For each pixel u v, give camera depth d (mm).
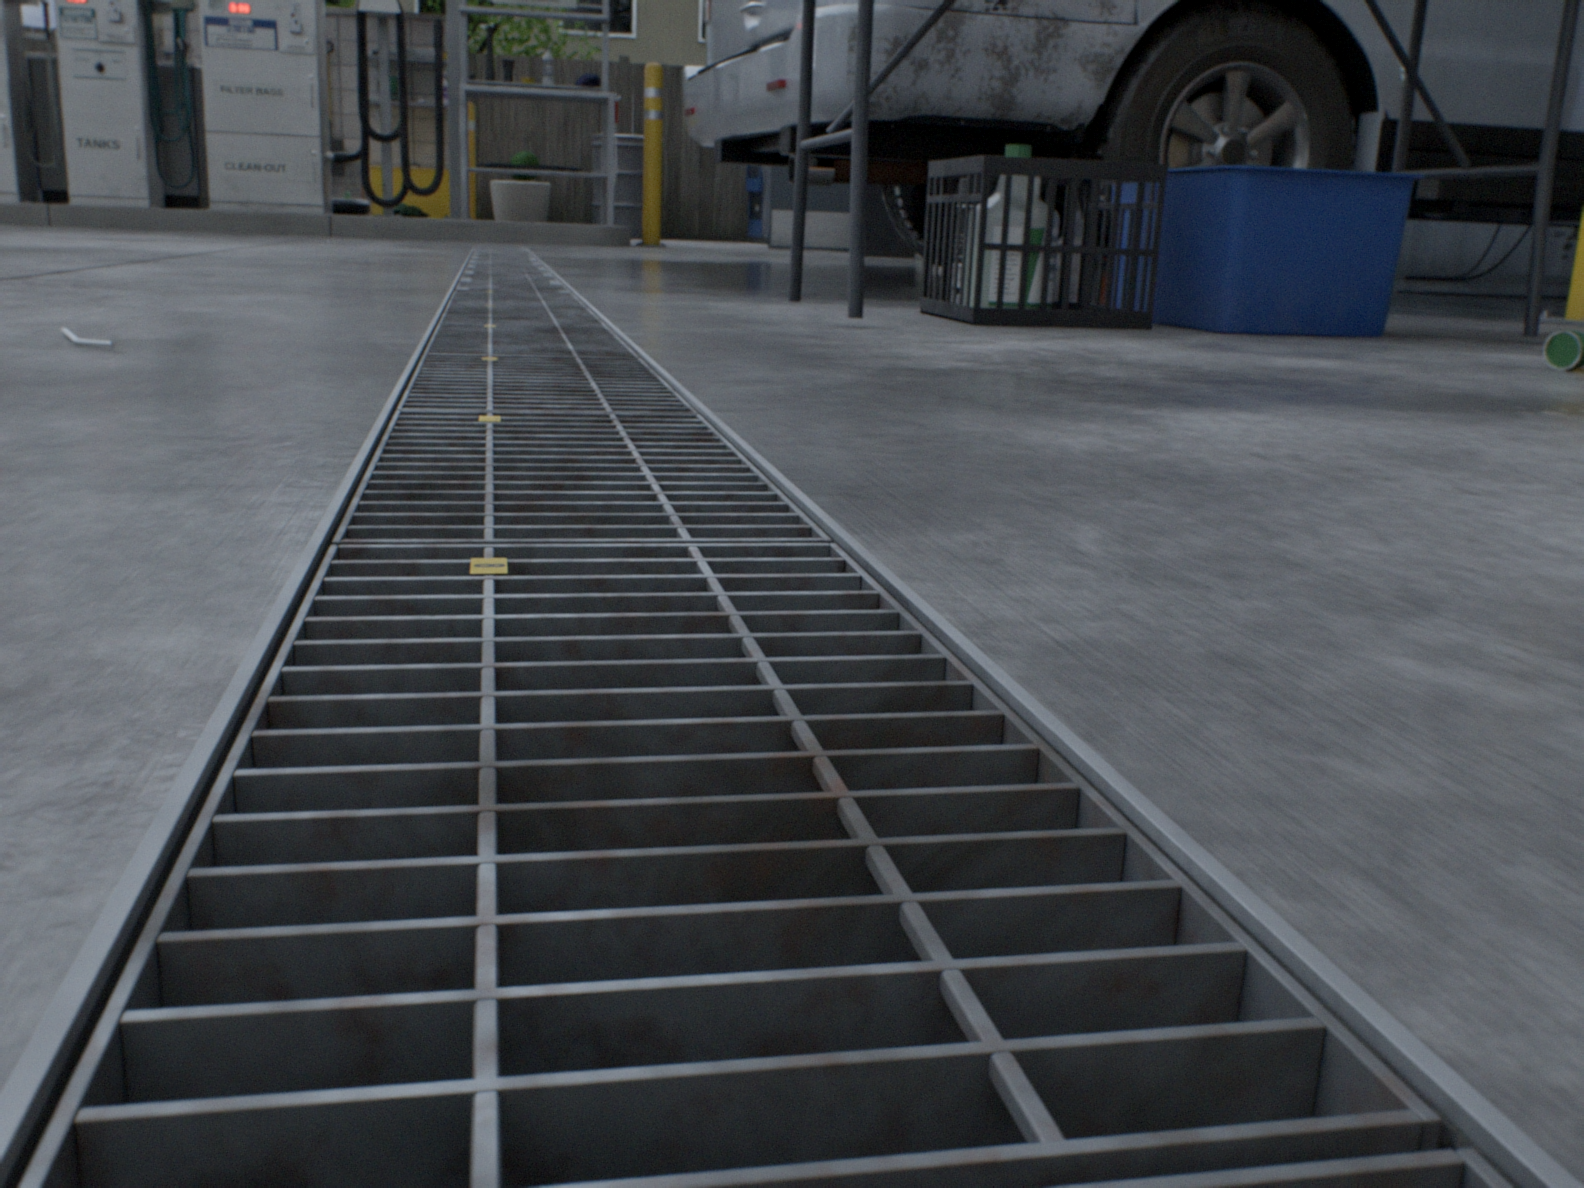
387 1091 261
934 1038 316
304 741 438
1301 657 565
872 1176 244
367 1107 259
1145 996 324
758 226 12764
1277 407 1423
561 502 808
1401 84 4151
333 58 12437
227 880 344
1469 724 492
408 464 913
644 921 332
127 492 796
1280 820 405
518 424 1112
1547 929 345
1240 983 328
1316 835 395
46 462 875
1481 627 620
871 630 604
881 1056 278
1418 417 1381
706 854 366
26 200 8215
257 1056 287
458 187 9219
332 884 349
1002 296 2506
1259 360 1984
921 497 876
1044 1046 284
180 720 449
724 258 6775
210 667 502
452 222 8508
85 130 8052
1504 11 4196
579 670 516
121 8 7951
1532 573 727
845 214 9821
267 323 1982
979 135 4388
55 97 8474
